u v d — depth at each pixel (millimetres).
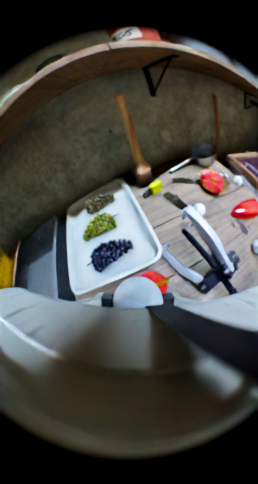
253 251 234
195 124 338
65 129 269
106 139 362
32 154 281
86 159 407
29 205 452
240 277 229
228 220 305
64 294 365
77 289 343
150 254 346
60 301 54
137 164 394
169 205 401
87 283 369
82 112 238
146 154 465
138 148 340
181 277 295
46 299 53
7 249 581
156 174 493
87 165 432
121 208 457
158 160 505
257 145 361
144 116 306
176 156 500
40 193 437
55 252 399
